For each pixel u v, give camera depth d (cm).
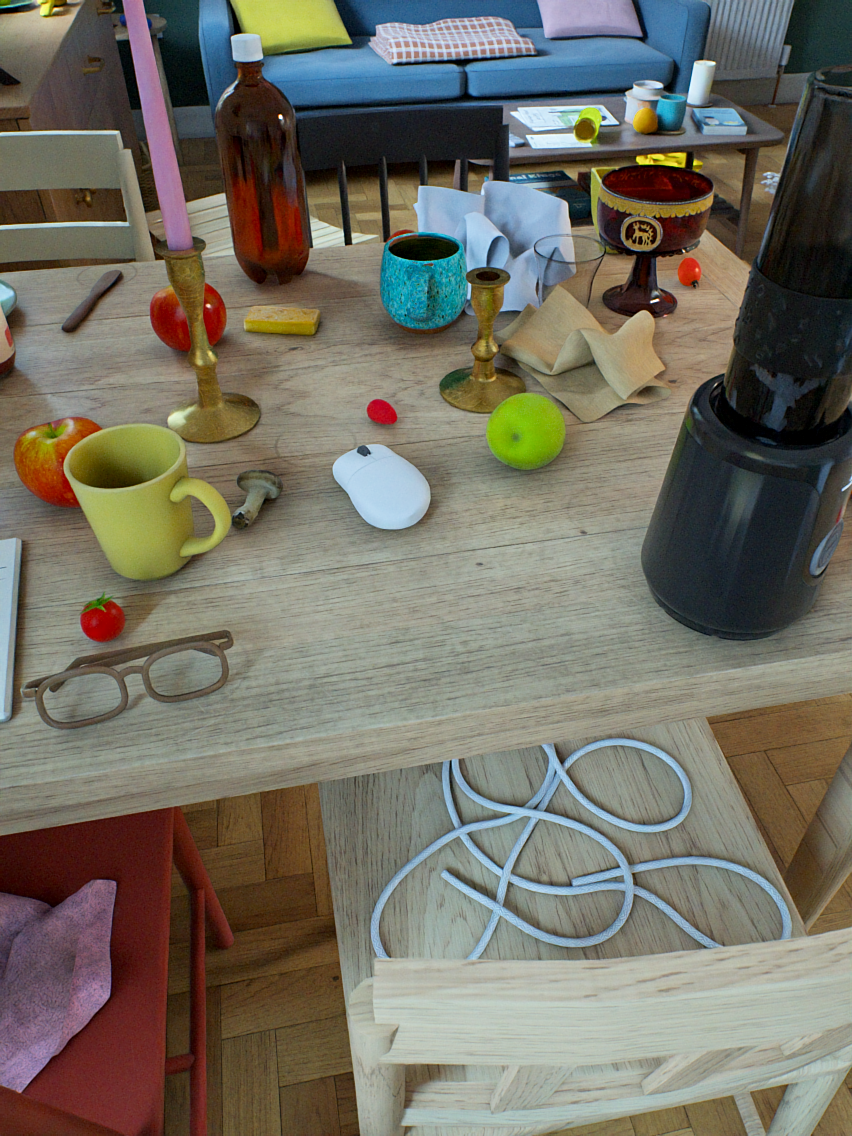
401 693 58.1
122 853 81.4
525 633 62.2
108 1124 64.9
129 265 110.5
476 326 97.8
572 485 75.5
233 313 100.4
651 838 82.4
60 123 175.9
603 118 272.0
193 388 87.8
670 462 59.4
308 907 124.5
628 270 109.0
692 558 58.3
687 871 79.9
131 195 122.3
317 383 88.5
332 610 64.0
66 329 96.3
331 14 336.1
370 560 68.2
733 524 55.0
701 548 57.4
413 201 337.4
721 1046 38.5
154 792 64.1
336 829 83.2
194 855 100.8
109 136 118.0
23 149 118.8
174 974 117.5
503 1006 33.8
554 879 79.4
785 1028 37.9
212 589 65.7
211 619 63.4
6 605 63.2
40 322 98.7
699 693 60.7
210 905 109.9
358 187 349.5
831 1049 59.3
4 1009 66.9
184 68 381.5
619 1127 103.9
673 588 60.7
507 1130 64.7
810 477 51.9
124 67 376.9
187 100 390.0
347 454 74.4
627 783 87.0
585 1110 56.1
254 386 88.1
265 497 73.5
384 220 134.3
